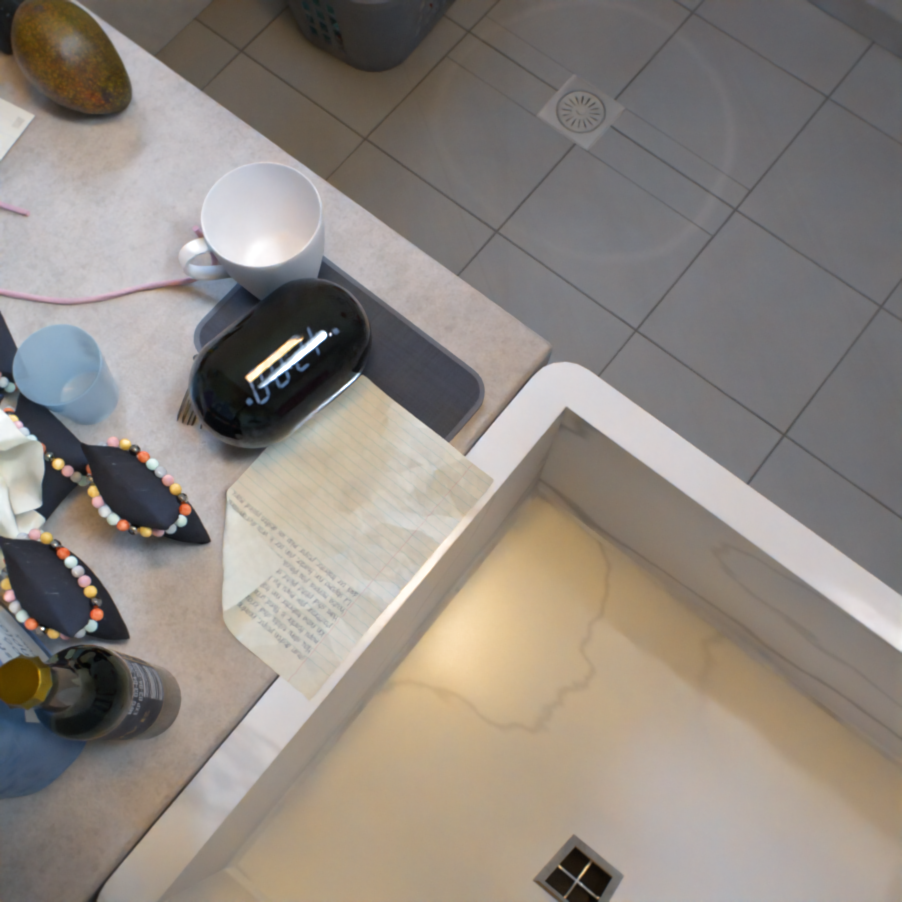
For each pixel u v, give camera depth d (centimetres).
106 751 61.6
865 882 78.3
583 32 184.5
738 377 165.5
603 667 82.9
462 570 81.6
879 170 176.5
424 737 81.3
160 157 73.4
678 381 165.3
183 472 66.6
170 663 63.1
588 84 181.3
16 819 60.5
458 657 83.1
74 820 60.5
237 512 65.8
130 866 59.8
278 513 65.8
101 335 69.4
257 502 66.0
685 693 82.4
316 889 78.1
